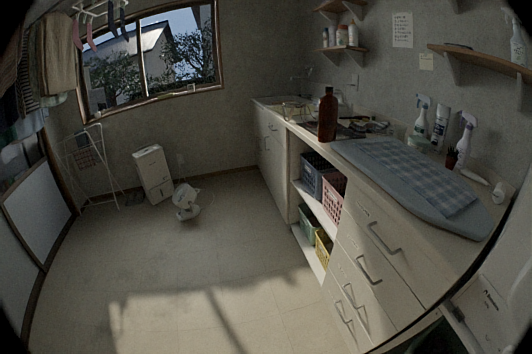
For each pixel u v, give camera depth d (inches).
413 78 28.90
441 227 12.32
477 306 7.17
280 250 53.34
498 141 14.68
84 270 41.22
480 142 18.30
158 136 74.25
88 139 62.64
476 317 6.85
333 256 30.85
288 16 62.89
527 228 4.07
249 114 81.23
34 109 20.91
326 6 37.88
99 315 30.20
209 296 41.09
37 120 26.50
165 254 51.75
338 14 42.68
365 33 36.62
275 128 51.91
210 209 70.12
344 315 28.30
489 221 10.39
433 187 15.80
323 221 36.96
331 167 50.37
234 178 88.44
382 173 18.93
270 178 69.42
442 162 23.08
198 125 77.42
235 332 33.50
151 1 44.52
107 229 59.28
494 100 13.56
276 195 64.94
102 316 30.30
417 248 13.62
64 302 28.51
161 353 26.78
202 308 38.15
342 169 23.35
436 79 23.73
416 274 13.57
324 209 39.13
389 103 37.67
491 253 7.13
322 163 50.41
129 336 28.20
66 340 18.69
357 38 36.27
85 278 38.78
